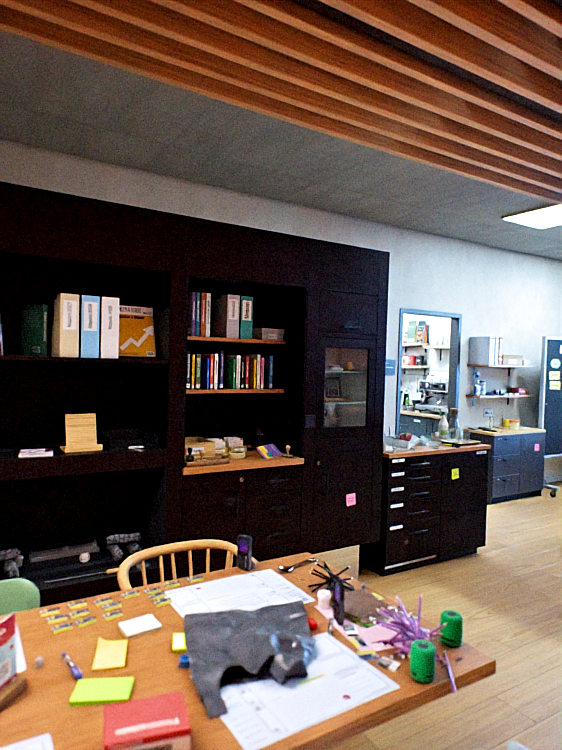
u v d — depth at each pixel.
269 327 3.715
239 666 1.383
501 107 2.419
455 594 3.619
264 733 1.146
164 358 2.933
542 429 6.457
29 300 2.888
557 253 6.754
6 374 2.843
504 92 2.342
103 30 1.953
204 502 3.024
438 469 4.059
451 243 6.045
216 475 3.057
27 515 2.971
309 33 2.048
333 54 2.111
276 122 3.251
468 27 1.854
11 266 2.837
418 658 1.339
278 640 1.408
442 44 1.985
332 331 3.458
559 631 3.171
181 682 1.316
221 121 3.261
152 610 1.678
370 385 3.648
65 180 3.870
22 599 1.757
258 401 3.723
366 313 3.604
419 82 2.362
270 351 3.700
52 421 2.972
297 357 3.413
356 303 3.554
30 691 1.270
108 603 1.699
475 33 1.886
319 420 3.430
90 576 2.757
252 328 3.547
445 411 4.650
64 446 2.805
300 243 3.298
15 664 1.273
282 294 3.574
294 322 3.446
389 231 5.543
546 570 4.106
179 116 3.214
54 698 1.246
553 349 6.613
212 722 1.177
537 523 5.325
